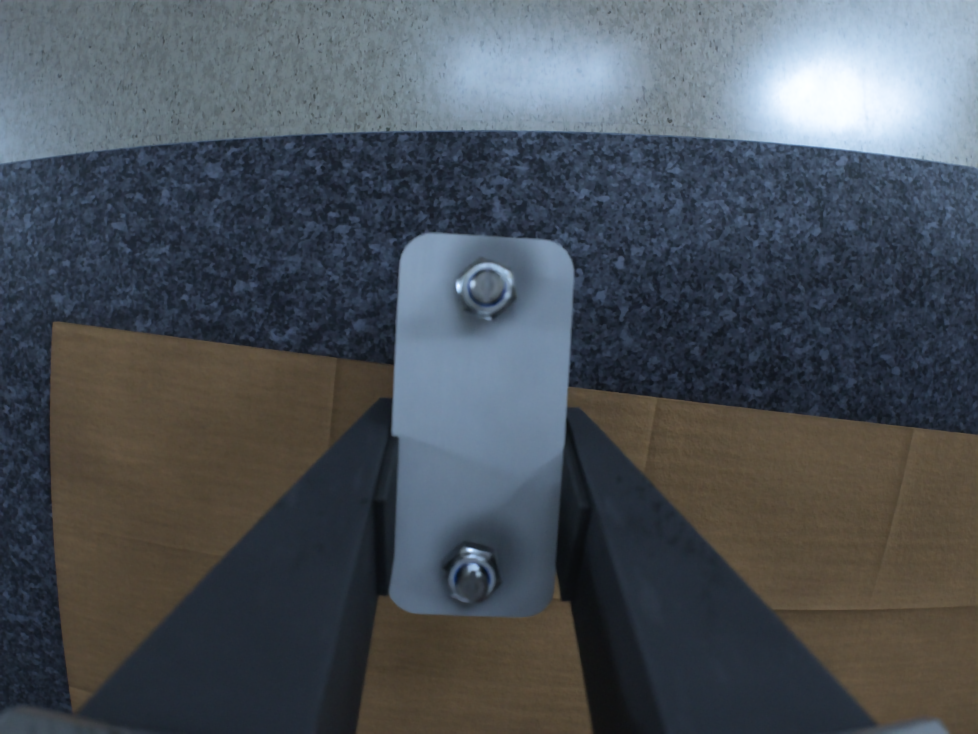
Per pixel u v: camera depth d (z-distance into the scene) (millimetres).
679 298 184
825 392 190
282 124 1007
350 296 181
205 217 176
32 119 980
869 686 200
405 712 193
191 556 184
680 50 1017
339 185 177
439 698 193
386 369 180
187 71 987
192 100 994
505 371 103
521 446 104
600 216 181
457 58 1006
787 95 1033
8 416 180
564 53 1011
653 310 184
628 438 185
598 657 77
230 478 182
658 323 185
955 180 183
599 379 186
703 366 187
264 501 183
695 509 188
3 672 191
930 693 203
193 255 177
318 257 179
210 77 990
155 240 176
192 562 184
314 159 175
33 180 172
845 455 189
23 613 188
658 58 1018
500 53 1007
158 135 998
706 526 189
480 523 104
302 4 982
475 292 94
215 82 992
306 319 181
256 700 51
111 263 176
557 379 104
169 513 182
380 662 190
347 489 85
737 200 182
